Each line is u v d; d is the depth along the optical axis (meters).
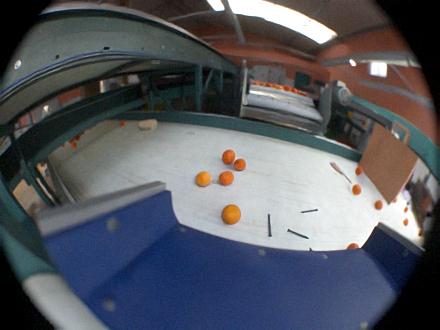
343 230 0.280
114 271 0.078
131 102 1.086
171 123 1.023
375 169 0.435
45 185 0.535
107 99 0.816
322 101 0.674
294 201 0.417
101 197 0.111
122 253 0.100
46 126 0.340
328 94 0.581
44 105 3.151
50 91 0.243
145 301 0.061
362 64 1.640
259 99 0.780
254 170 0.560
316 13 1.585
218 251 0.158
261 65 5.230
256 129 0.863
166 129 0.916
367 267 0.061
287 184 0.490
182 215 0.374
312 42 4.240
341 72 3.175
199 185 0.457
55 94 0.321
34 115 2.462
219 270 0.121
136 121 1.117
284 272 0.118
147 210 0.160
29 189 0.710
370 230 0.228
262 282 0.104
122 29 0.235
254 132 0.880
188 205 0.406
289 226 0.337
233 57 5.653
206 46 0.907
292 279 0.103
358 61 0.696
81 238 0.062
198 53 0.830
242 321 0.055
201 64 0.938
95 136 0.876
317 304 0.053
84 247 0.061
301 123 0.728
